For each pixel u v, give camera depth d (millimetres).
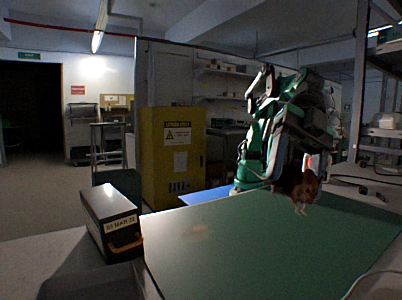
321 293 259
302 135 259
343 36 3003
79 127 4338
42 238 374
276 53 4301
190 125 2206
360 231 406
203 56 2722
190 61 2671
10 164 3904
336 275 290
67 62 4011
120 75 4639
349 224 437
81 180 3178
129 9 3666
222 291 273
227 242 396
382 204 537
